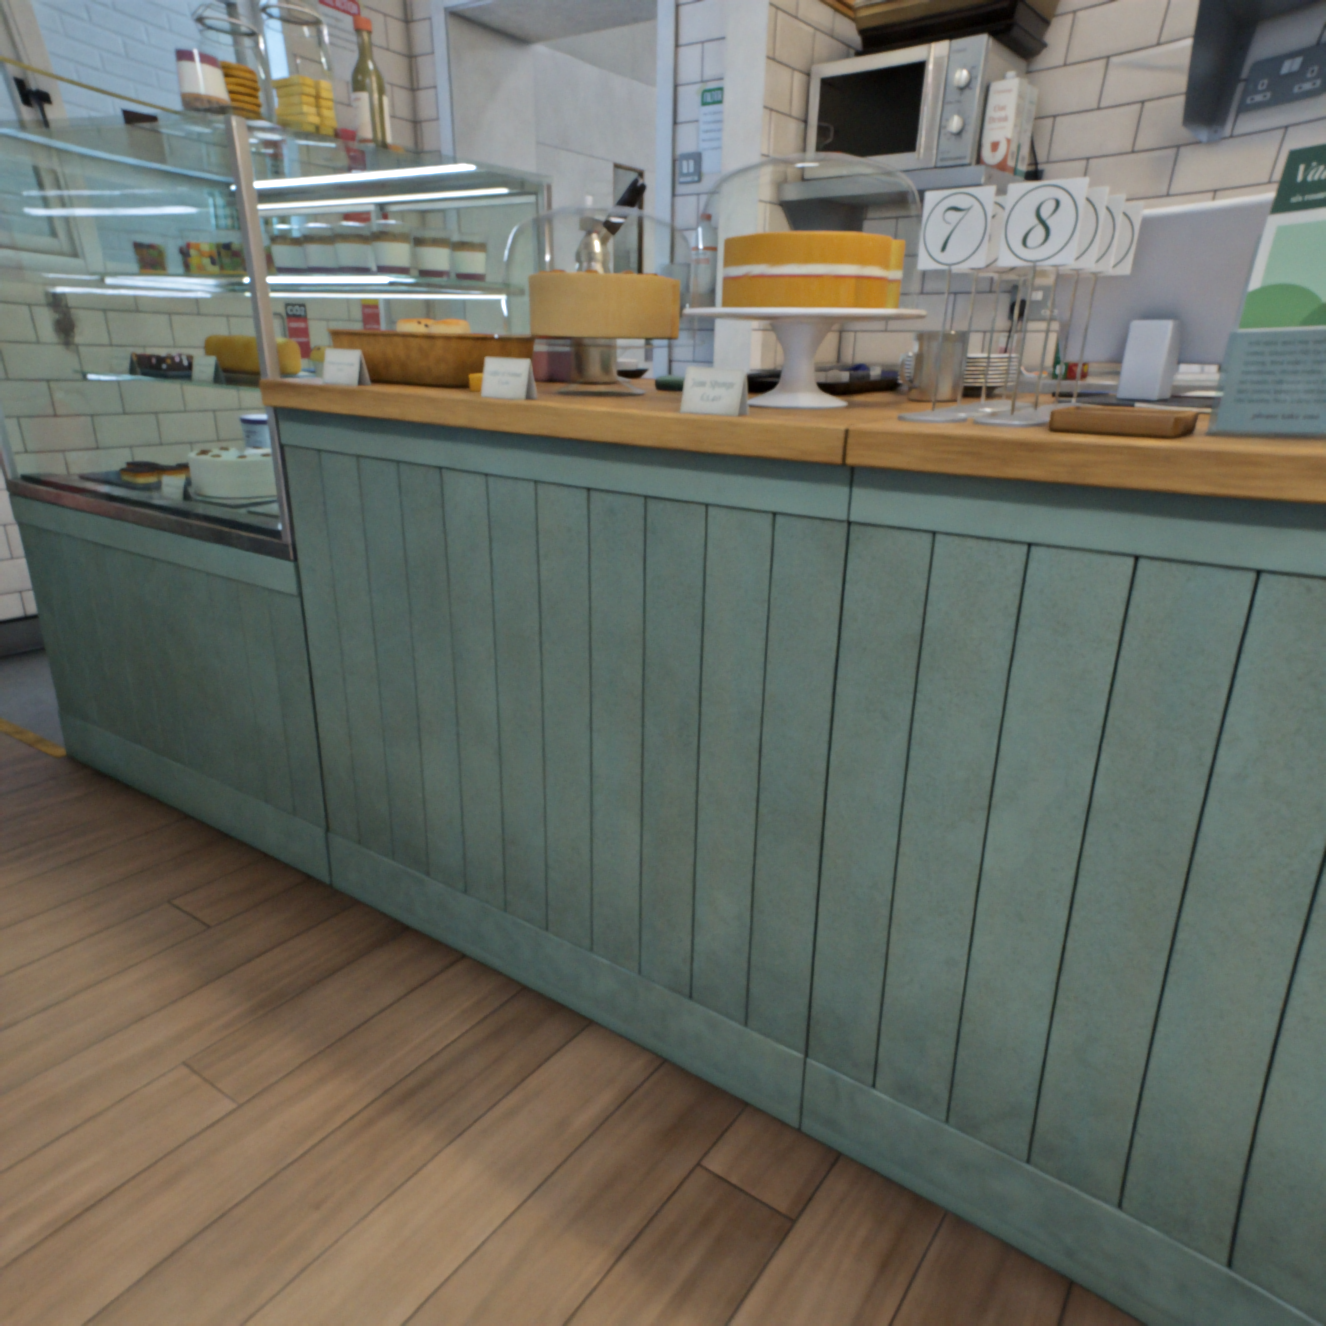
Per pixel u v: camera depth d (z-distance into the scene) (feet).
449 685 4.929
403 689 5.159
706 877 4.249
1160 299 3.922
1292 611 2.720
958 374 4.307
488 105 12.764
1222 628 2.827
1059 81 8.537
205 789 6.706
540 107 13.544
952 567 3.231
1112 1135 3.457
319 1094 4.481
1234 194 8.060
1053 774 3.223
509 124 13.101
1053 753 3.204
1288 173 2.692
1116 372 8.775
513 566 4.431
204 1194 3.990
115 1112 4.394
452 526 4.596
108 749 7.415
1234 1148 3.226
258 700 6.028
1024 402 4.337
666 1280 3.646
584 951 4.850
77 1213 3.939
